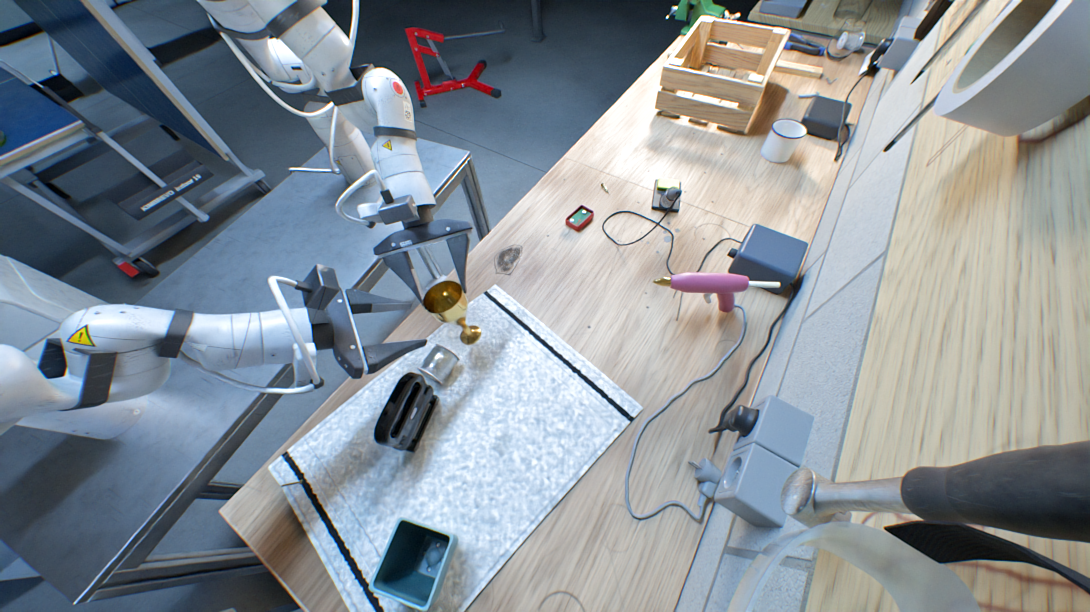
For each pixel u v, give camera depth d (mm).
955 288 271
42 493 592
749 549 406
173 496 588
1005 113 260
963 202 318
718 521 532
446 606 522
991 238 262
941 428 219
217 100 3060
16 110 1604
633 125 1125
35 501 586
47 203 1597
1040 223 228
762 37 1142
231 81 3224
